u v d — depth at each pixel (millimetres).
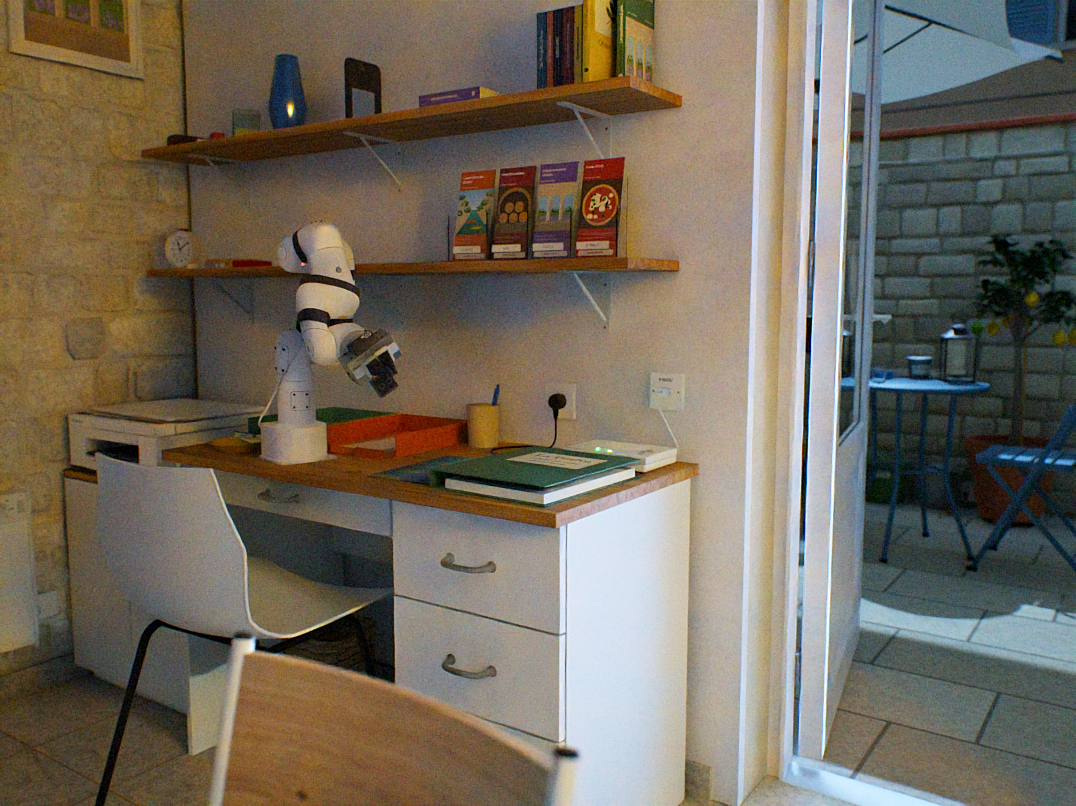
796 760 2198
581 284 1968
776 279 1986
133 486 1693
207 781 2103
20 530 2428
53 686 2612
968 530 4347
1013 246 4407
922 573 3676
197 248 2657
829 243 2038
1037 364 4649
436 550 1706
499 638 1639
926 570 3716
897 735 2324
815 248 2052
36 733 2332
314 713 757
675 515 1900
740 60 1840
